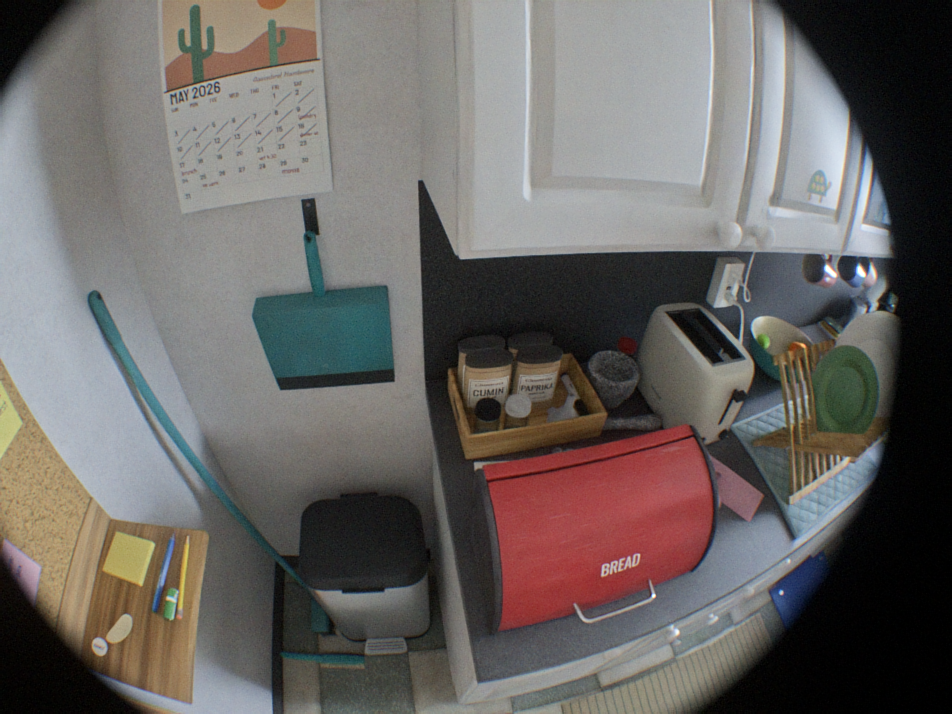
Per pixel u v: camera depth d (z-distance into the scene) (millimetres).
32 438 362
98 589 389
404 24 556
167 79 538
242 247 735
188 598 417
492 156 380
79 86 451
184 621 386
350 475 1112
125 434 625
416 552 911
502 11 302
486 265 802
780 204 435
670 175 401
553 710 889
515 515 485
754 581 622
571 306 875
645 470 512
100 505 497
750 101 349
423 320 854
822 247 477
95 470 509
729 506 589
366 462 1087
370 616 996
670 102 354
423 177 690
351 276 794
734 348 679
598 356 859
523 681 639
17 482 310
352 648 1143
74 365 501
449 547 806
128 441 631
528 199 409
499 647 461
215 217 696
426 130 591
